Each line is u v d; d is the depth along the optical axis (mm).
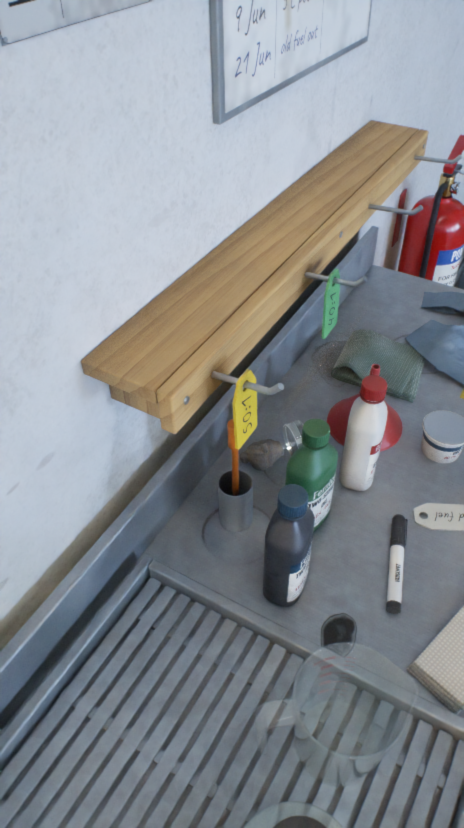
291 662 655
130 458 739
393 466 870
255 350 971
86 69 463
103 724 610
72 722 611
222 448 883
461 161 1981
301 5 695
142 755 588
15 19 391
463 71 1575
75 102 466
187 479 811
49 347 541
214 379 613
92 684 651
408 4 1036
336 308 765
